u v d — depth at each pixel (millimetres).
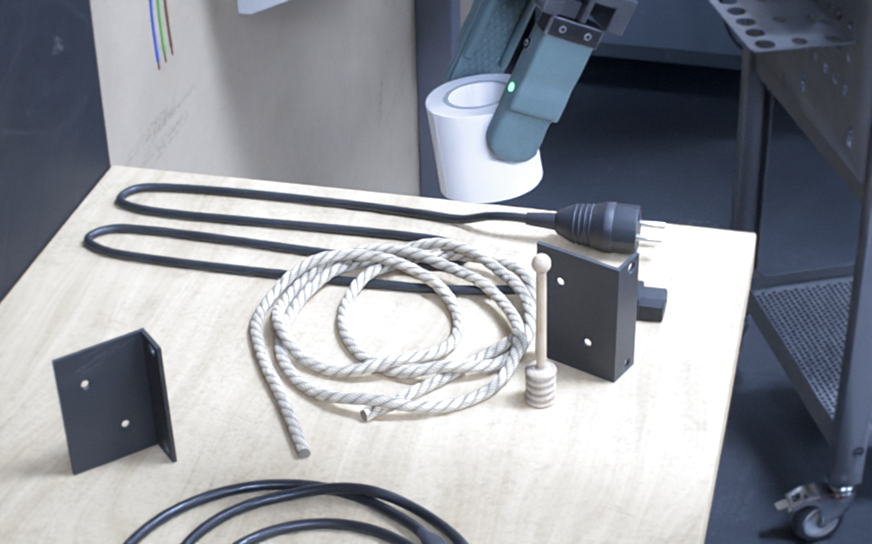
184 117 1751
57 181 1294
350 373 1125
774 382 2453
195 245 1280
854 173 1907
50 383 1134
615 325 1096
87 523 1011
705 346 1154
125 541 987
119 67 1572
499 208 1316
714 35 3099
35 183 1257
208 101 1813
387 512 1007
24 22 1205
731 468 2290
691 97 3230
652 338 1163
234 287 1230
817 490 2114
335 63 2258
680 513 1008
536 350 1085
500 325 1181
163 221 1311
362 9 2354
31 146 1242
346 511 1018
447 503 1022
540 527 1001
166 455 1066
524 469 1048
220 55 1832
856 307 1960
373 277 1220
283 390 1109
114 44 1554
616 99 3227
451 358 1149
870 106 1838
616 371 1118
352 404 1094
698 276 1228
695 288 1215
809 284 2419
